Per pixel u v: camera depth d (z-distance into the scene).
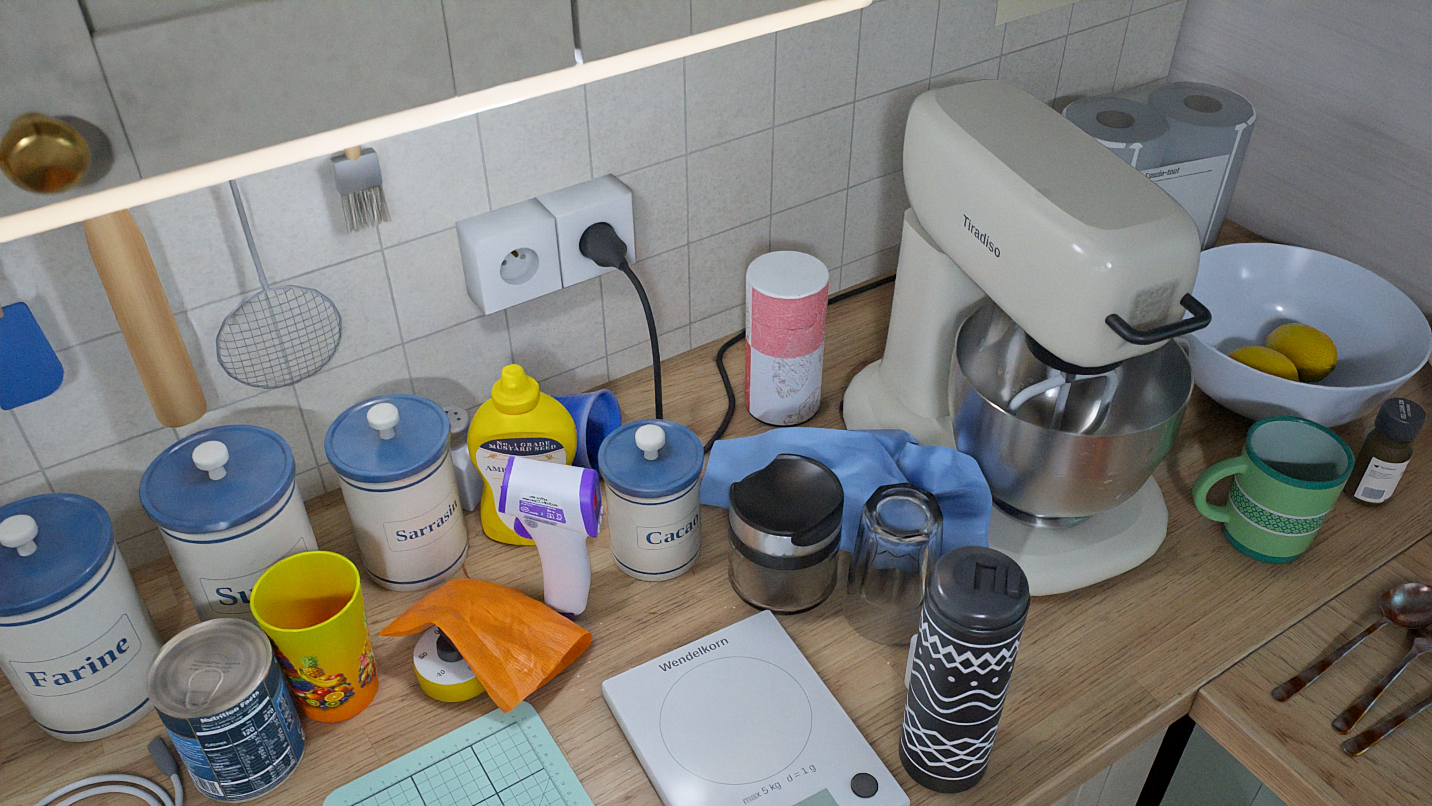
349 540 1.113
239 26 0.538
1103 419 1.081
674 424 1.056
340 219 1.007
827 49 1.201
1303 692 0.983
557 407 1.038
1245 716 0.965
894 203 1.388
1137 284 0.881
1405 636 1.027
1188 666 1.003
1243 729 0.957
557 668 0.996
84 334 0.940
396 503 0.992
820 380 1.225
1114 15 1.419
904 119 1.319
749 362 1.205
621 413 1.250
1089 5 1.384
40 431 0.964
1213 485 1.168
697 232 1.242
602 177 1.131
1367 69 1.317
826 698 0.950
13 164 0.489
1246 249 1.305
